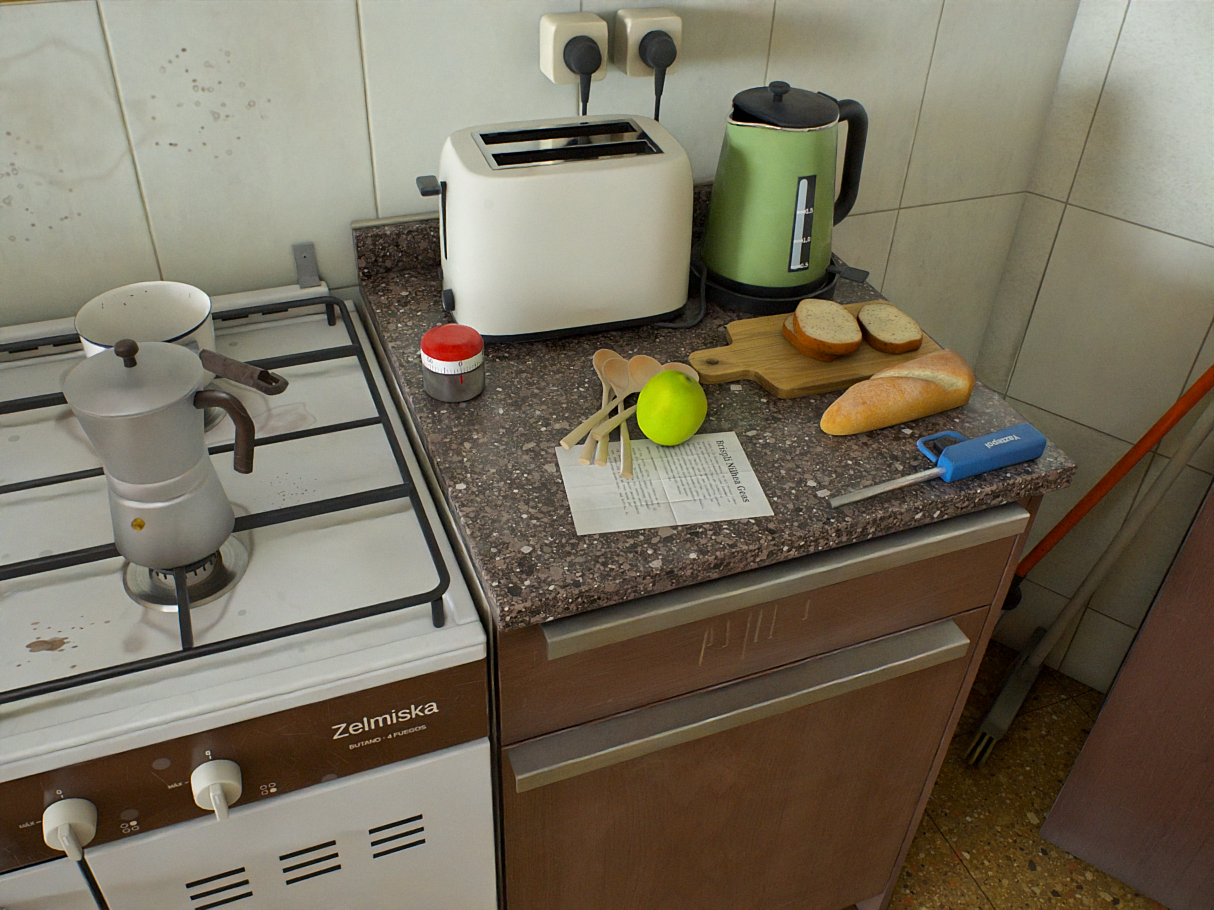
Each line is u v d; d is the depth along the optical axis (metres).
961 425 1.076
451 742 0.944
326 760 0.897
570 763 0.984
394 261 1.267
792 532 0.936
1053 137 1.557
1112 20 1.436
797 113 1.136
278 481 1.030
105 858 0.861
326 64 1.133
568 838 1.122
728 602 0.929
